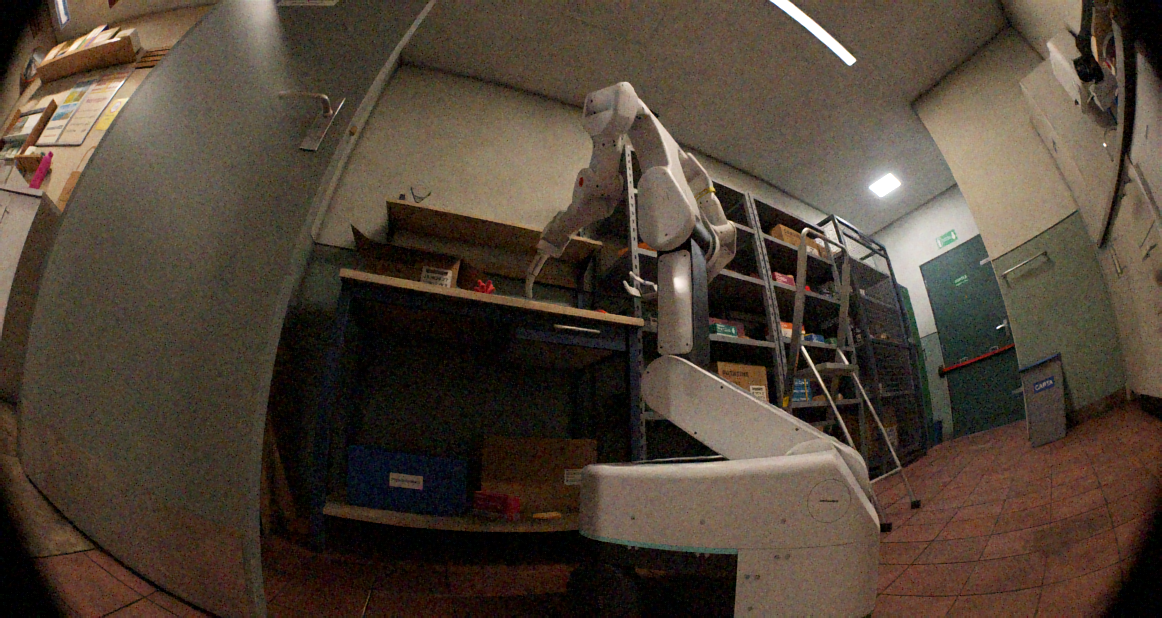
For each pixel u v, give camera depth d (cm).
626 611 52.3
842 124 257.2
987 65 136.5
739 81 236.9
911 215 351.4
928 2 129.9
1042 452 74.0
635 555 55.2
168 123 47.3
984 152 156.0
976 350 252.2
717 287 210.7
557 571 96.3
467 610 62.2
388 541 103.8
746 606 40.2
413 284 114.6
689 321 87.0
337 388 141.8
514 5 189.1
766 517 44.9
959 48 149.3
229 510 34.1
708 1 181.0
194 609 21.5
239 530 33.6
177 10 119.7
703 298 94.1
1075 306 87.0
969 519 60.5
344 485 123.1
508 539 132.7
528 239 191.3
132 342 33.6
